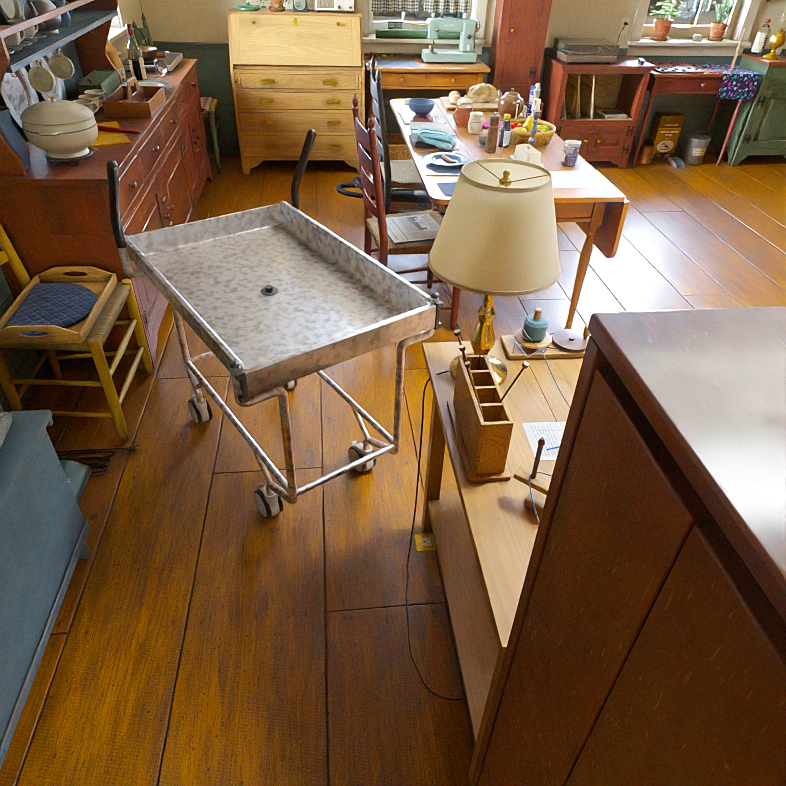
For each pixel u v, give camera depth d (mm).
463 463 1321
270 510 2059
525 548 1151
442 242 1330
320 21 4443
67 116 2221
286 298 1920
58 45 2422
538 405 1492
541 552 726
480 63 4749
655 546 468
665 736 467
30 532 1550
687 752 438
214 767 1500
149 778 1478
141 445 2382
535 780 791
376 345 1690
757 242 4084
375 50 4870
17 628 1472
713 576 398
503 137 3026
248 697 1633
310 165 5078
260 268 2076
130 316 2557
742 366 496
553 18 4883
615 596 539
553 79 4893
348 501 2184
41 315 2216
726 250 3972
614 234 2686
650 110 5397
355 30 4468
